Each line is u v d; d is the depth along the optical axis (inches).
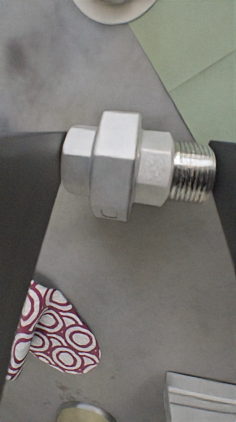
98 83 4.17
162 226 4.83
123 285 5.60
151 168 2.93
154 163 2.92
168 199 3.32
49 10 3.95
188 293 5.25
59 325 6.52
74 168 3.16
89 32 3.92
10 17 4.13
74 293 6.08
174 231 4.81
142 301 5.64
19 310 2.08
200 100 3.85
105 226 5.15
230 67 3.60
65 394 7.80
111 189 2.79
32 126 4.75
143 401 6.95
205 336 5.56
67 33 4.01
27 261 2.20
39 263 6.00
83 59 4.09
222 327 5.35
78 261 5.67
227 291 5.00
